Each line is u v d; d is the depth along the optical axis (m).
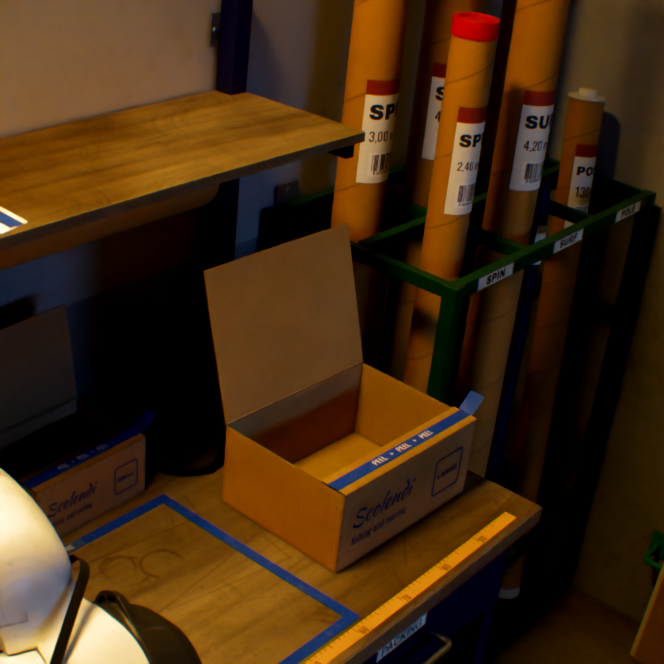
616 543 3.000
